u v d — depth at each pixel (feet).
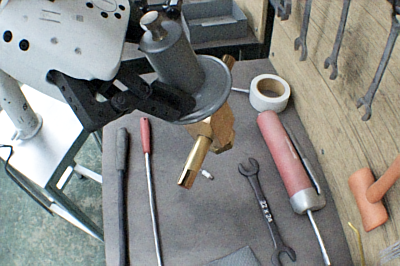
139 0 3.552
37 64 0.489
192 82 0.747
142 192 2.076
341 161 1.802
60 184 4.658
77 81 0.543
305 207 1.780
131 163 2.235
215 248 1.797
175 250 1.795
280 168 2.024
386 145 1.262
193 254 1.774
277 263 1.671
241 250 1.739
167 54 0.647
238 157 2.243
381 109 1.276
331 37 1.660
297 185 1.870
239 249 1.784
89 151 5.646
